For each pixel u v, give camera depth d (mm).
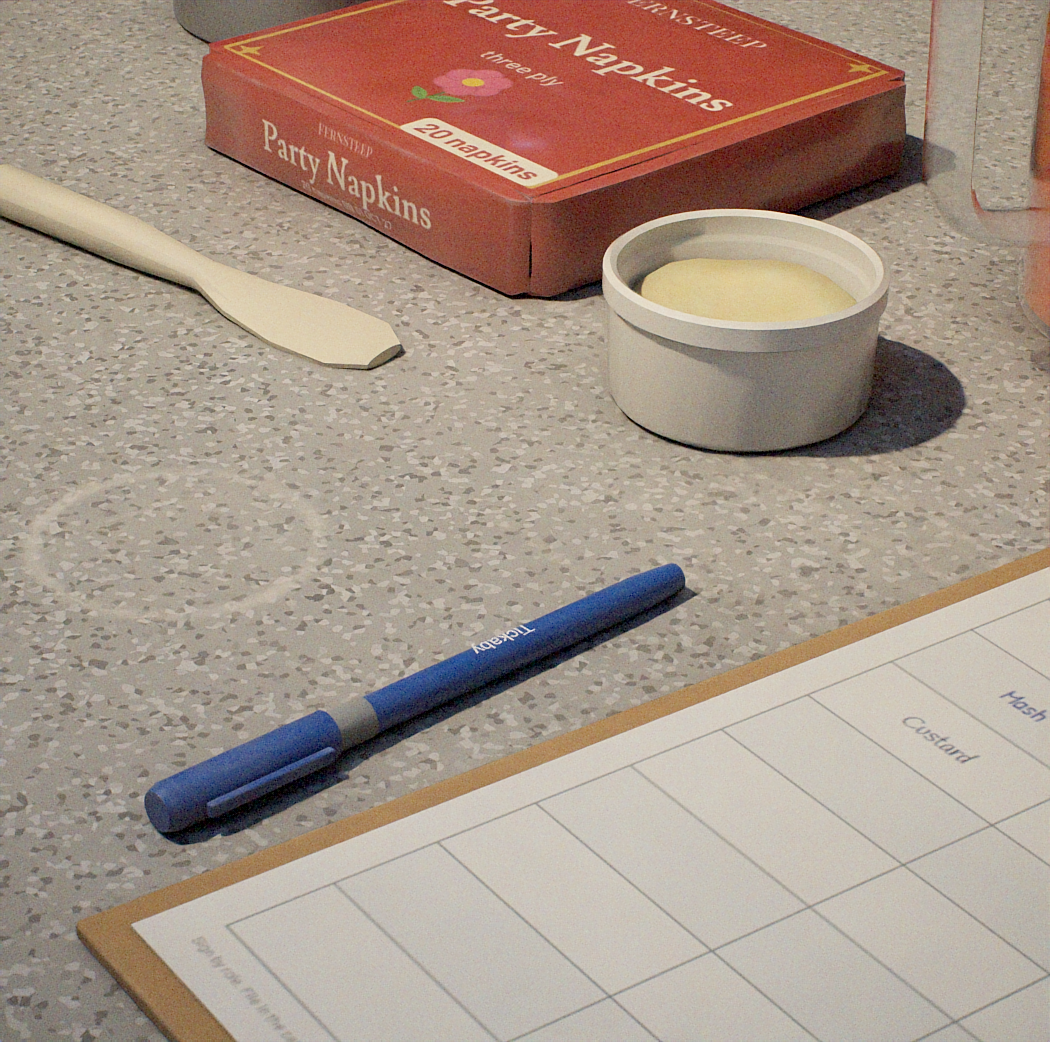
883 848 552
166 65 945
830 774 574
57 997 515
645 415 712
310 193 842
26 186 818
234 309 768
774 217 745
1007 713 595
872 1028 504
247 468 695
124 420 717
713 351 690
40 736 590
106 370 742
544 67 857
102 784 575
